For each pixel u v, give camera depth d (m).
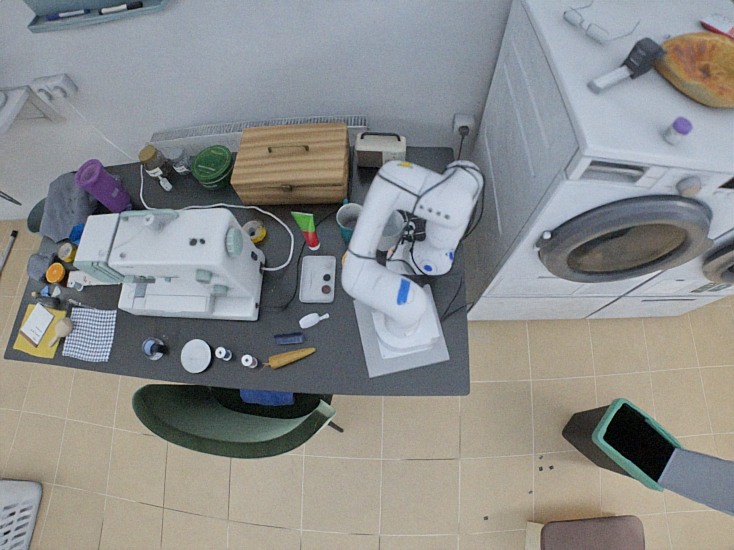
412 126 1.398
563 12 0.706
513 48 0.865
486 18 0.926
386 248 1.008
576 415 1.448
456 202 0.588
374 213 0.642
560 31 0.675
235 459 1.497
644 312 1.532
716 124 0.572
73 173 1.159
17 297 1.833
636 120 0.575
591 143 0.555
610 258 1.013
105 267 0.748
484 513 1.373
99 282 1.040
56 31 0.906
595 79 0.600
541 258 0.971
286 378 0.920
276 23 0.966
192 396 1.028
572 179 0.642
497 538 1.327
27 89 1.073
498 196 1.125
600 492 1.359
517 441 1.476
